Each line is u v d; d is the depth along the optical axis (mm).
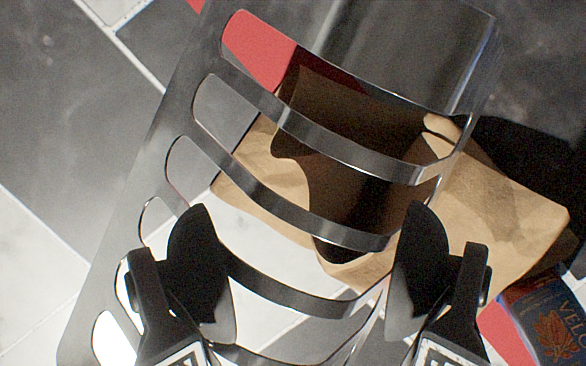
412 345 247
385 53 248
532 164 483
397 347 526
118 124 443
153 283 253
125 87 435
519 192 461
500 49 295
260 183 263
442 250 261
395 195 419
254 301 498
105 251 327
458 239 467
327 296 503
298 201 464
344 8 252
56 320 488
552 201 495
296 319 507
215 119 448
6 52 419
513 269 484
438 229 263
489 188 459
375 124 443
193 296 255
